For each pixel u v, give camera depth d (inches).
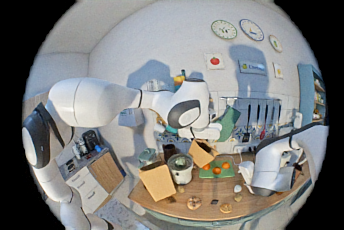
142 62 27.55
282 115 16.92
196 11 14.79
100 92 4.43
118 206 12.74
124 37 25.08
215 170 21.91
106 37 26.69
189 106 8.83
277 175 3.43
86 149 36.32
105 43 28.26
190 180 21.10
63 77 19.38
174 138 33.17
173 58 24.51
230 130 23.70
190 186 19.64
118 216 9.67
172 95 9.91
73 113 3.21
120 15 16.66
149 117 33.96
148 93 10.87
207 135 14.89
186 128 15.03
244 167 10.48
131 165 51.10
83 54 29.17
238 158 25.03
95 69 36.01
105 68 33.30
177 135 32.39
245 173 10.60
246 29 12.13
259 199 8.22
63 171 13.87
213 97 24.88
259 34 10.50
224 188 16.25
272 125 18.32
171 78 26.96
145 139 38.35
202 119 11.84
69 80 2.74
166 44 23.21
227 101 23.90
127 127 39.67
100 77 36.25
